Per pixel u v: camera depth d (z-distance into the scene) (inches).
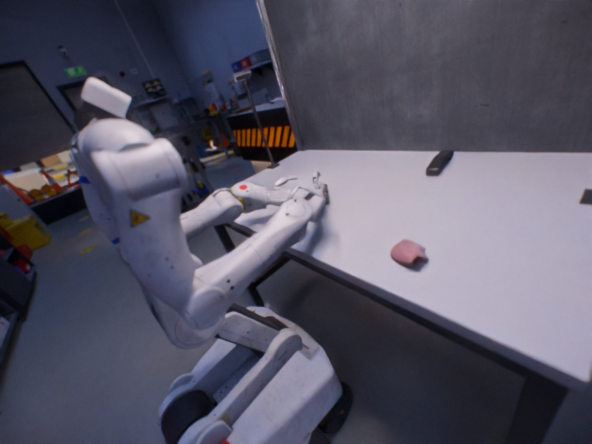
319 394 33.72
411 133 43.78
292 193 27.19
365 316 57.40
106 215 28.16
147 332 72.52
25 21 193.09
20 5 190.03
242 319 32.23
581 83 27.86
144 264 15.92
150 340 69.58
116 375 62.93
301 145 65.29
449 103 37.45
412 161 41.82
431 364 45.66
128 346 70.00
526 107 31.89
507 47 30.31
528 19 28.10
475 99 35.04
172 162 15.37
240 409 33.36
